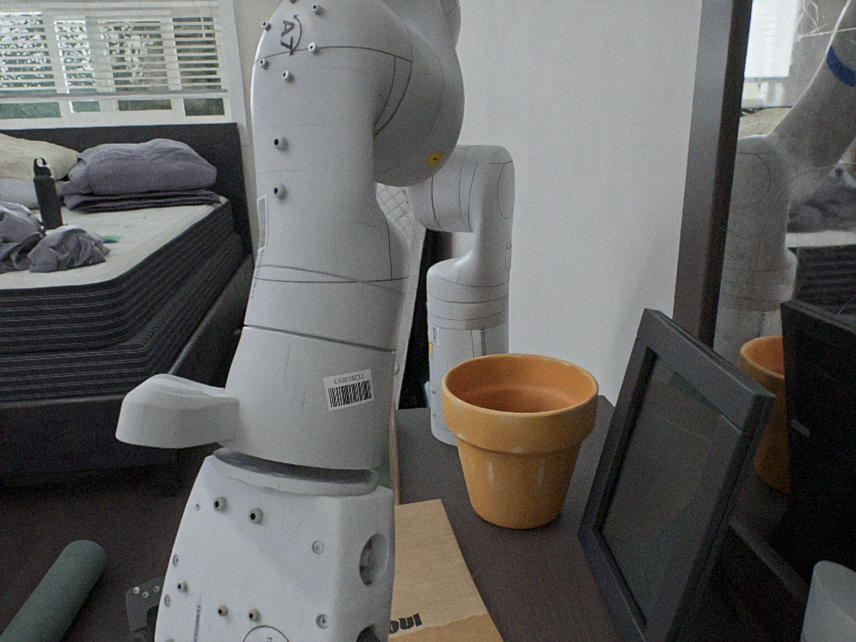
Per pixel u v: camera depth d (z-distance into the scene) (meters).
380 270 0.275
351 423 0.267
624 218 0.811
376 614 0.273
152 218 3.025
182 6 3.656
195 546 0.284
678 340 0.448
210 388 0.296
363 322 0.271
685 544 0.400
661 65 0.689
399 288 0.287
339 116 0.257
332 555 0.256
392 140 0.289
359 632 0.262
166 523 1.985
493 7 1.469
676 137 0.667
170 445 0.236
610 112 0.835
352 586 0.258
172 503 2.087
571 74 0.974
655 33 0.698
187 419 0.242
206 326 2.661
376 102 0.261
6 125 3.841
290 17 0.262
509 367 0.654
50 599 1.525
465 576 0.520
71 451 2.003
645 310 0.507
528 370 0.652
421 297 2.844
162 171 3.270
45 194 2.693
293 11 0.262
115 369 2.012
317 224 0.265
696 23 0.615
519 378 0.656
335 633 0.252
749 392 0.360
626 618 0.459
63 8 3.599
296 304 0.265
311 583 0.256
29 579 1.759
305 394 0.260
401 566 0.525
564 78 1.007
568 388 0.628
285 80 0.262
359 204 0.265
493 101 1.530
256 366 0.266
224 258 3.365
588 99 0.910
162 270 2.423
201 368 2.519
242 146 3.899
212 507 0.283
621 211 0.819
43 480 2.243
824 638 0.340
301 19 0.259
